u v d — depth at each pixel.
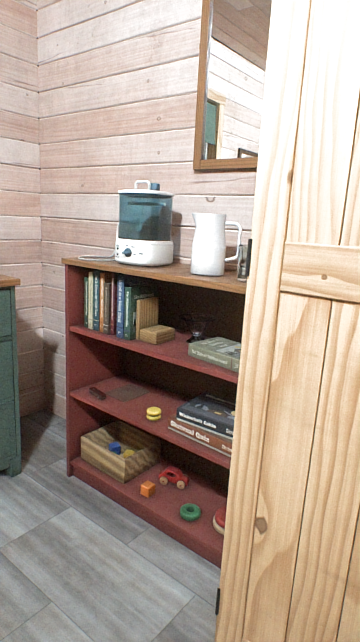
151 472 1.792
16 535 1.510
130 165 1.804
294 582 0.870
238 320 1.568
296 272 0.763
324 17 0.678
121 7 1.710
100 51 1.811
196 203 1.620
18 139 2.075
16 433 1.811
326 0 0.673
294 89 0.718
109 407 1.646
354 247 0.697
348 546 0.785
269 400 0.844
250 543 0.916
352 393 0.739
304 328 0.776
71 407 1.795
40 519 1.596
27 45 2.022
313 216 0.736
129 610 1.246
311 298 0.760
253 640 0.960
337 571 0.806
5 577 1.334
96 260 1.612
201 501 1.624
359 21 0.649
